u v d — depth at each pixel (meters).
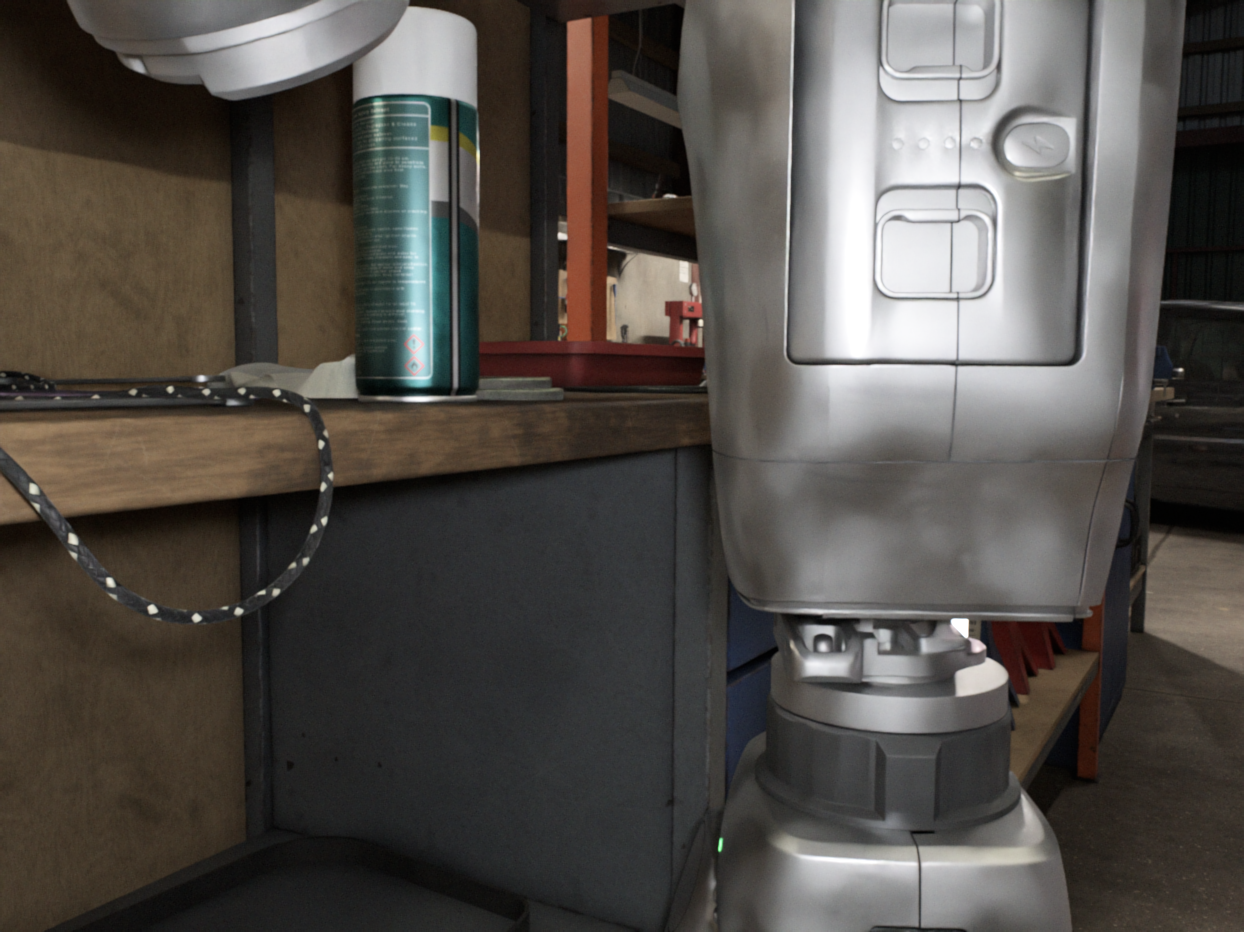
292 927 0.850
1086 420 0.317
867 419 0.321
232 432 0.394
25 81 0.827
